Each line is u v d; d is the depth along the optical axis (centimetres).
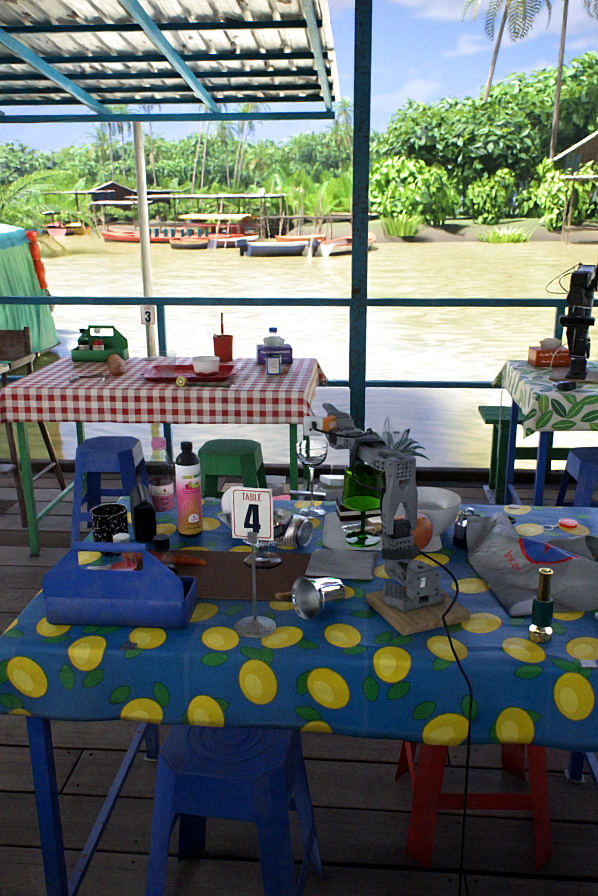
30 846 188.9
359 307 403.6
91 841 169.6
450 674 126.9
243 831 192.2
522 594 145.9
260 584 152.7
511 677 126.3
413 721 129.1
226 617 141.2
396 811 198.9
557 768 213.0
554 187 4239.1
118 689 132.6
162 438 179.3
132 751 197.2
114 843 188.9
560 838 189.9
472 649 130.8
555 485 425.6
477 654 129.4
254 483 333.8
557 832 191.7
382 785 207.1
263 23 542.7
